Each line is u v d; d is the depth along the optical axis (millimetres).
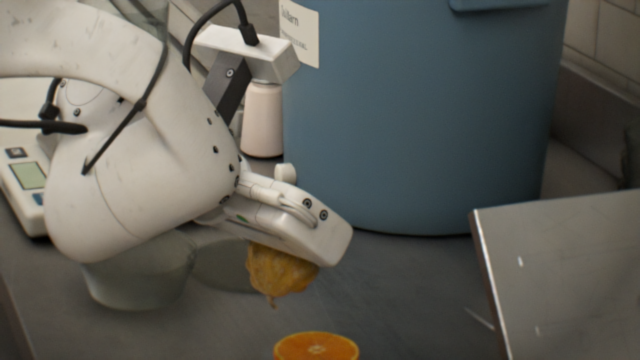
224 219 1053
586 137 1676
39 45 854
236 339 1210
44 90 1878
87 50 858
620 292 567
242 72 1059
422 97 1390
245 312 1263
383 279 1339
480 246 561
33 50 852
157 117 865
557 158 1678
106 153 912
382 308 1278
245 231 1078
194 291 1302
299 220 1008
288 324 1242
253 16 1896
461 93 1391
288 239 1018
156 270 1344
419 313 1269
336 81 1422
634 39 1607
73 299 1274
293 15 1459
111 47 866
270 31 1825
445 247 1416
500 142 1425
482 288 1322
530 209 572
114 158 905
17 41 851
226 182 900
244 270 1351
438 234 1436
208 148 889
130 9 2234
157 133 895
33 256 1362
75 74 854
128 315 1247
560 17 1449
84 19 876
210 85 1062
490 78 1394
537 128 1463
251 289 1310
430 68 1380
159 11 2106
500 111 1412
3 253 1365
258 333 1223
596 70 1691
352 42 1398
